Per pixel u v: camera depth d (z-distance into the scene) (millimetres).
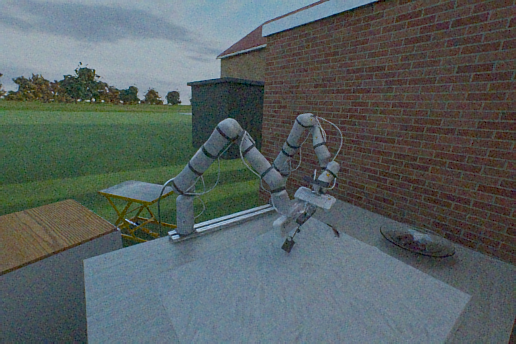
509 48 1527
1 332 1142
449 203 1867
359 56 2283
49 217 1616
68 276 1337
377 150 2263
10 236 1379
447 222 1894
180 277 1013
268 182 1052
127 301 878
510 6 1504
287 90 3083
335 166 1274
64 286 1330
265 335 769
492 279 1081
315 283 1010
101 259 1105
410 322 839
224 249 1227
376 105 2216
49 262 1249
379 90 2177
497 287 1033
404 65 1993
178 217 1271
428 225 2001
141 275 1014
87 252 1399
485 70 1622
